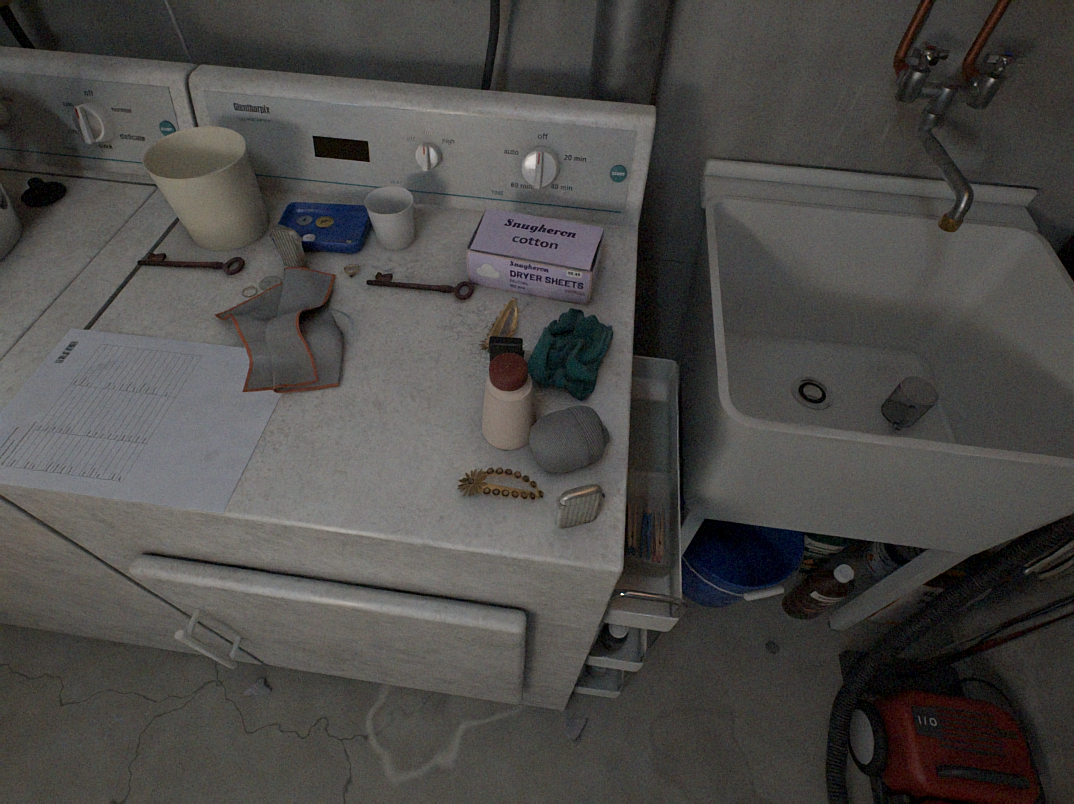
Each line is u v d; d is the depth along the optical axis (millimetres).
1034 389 932
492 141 828
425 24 952
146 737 1238
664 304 1369
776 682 1333
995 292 1049
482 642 739
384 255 817
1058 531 913
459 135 829
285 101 833
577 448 578
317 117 840
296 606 723
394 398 667
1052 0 815
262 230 832
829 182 1039
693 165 1083
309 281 763
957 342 1125
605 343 703
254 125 857
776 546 1369
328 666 1039
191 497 585
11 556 826
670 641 1382
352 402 662
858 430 1101
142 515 622
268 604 735
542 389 680
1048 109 925
